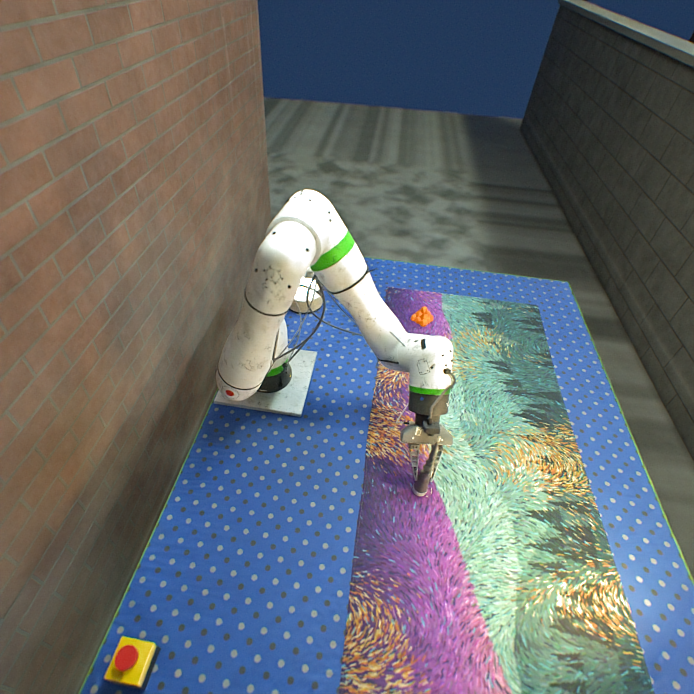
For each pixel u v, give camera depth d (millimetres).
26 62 854
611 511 1127
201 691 831
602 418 1349
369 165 4858
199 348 1945
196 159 1658
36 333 968
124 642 838
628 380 2599
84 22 992
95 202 1109
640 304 2804
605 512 1124
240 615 926
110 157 1145
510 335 1617
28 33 851
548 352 1557
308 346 1536
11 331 899
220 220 1992
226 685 839
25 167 881
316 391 1389
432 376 1042
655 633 930
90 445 1223
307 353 1490
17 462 961
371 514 1100
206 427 1274
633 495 1162
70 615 1231
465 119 6252
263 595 956
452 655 886
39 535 1061
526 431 1302
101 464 1289
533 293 1816
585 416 1352
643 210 2907
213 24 1647
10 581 987
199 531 1053
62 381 1073
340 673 859
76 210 1044
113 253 1215
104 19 1056
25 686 1086
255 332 955
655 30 3304
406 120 6108
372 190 4385
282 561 1010
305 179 4521
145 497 1601
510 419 1333
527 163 5096
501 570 1011
